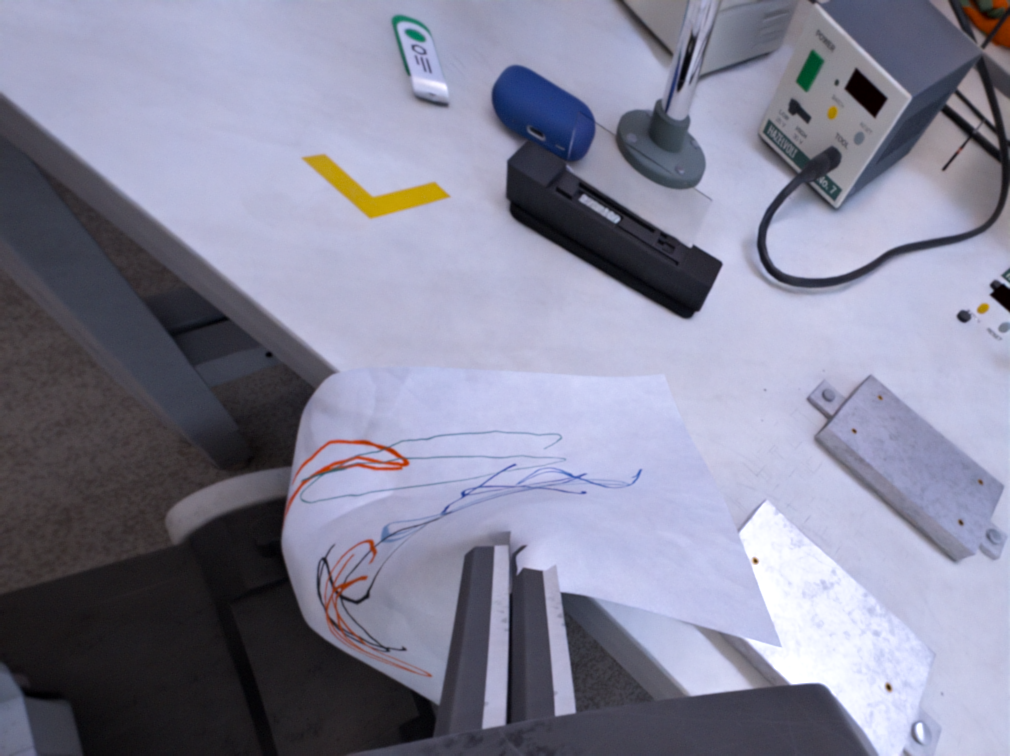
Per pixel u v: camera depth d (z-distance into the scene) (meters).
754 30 0.510
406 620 0.169
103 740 0.650
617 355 0.316
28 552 0.832
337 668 0.717
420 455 0.245
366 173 0.307
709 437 0.313
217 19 0.317
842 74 0.428
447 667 0.090
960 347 0.462
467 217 0.321
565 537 0.130
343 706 0.703
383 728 0.706
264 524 0.712
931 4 0.512
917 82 0.430
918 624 0.307
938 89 0.471
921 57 0.454
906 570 0.323
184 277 0.311
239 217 0.268
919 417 0.372
